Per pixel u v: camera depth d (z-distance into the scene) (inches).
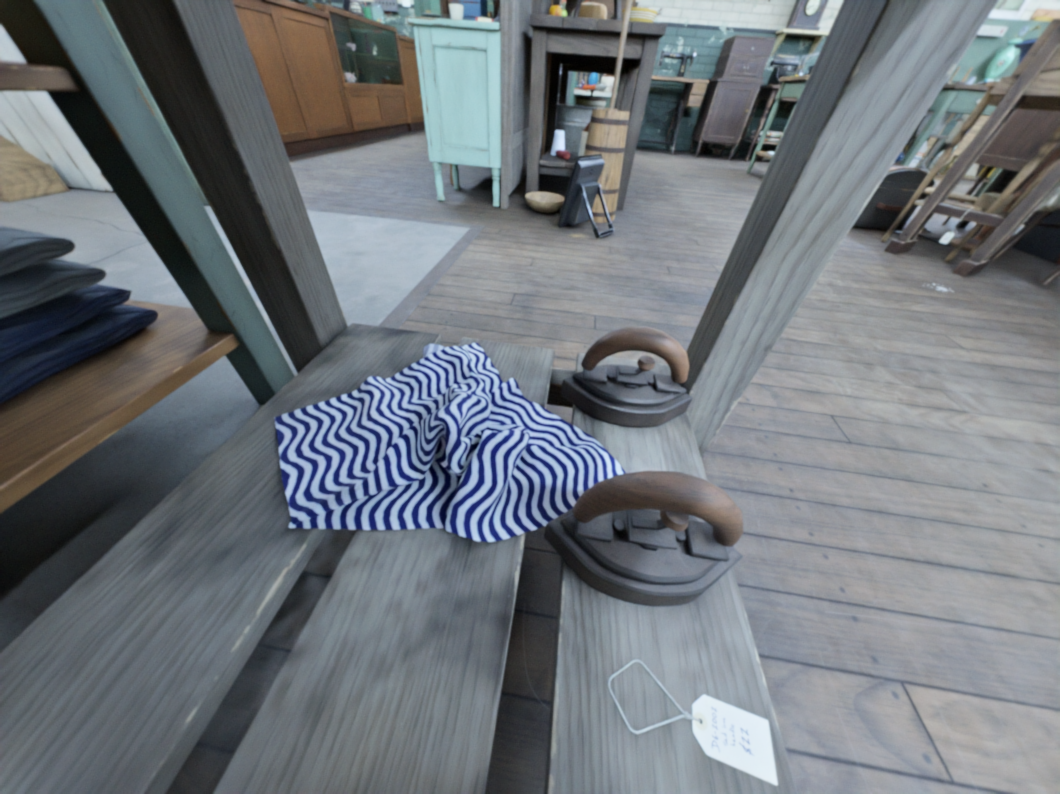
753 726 8.96
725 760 8.46
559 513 13.09
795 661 17.19
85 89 14.62
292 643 16.46
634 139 73.70
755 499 24.15
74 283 18.64
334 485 13.19
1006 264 69.75
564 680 9.45
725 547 10.61
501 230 65.60
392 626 10.13
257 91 14.21
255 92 14.13
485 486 12.37
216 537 11.71
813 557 21.26
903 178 76.61
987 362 40.22
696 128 175.21
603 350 15.44
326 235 57.70
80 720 8.31
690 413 19.63
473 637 10.05
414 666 9.47
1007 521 24.10
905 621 18.88
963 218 62.40
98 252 47.26
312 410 16.22
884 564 21.21
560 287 48.21
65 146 62.54
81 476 22.23
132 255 47.23
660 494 8.97
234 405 27.68
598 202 71.31
